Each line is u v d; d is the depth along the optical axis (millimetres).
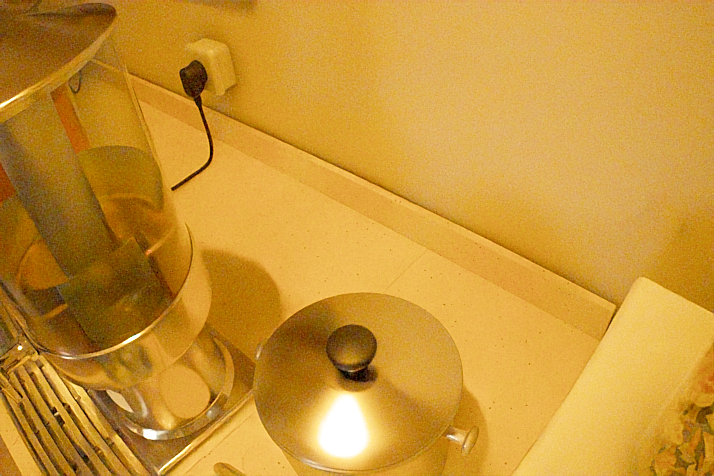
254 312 693
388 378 409
